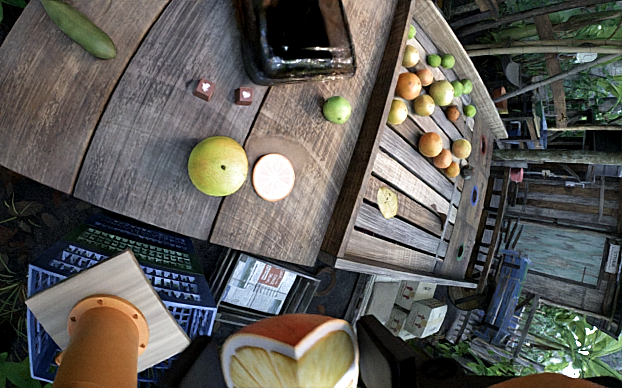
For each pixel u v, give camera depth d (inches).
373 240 23.40
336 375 2.88
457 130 32.77
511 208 152.25
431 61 25.82
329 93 17.92
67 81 8.78
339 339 2.96
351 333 3.35
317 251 18.52
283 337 2.41
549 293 109.32
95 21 9.00
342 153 19.03
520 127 113.25
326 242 18.55
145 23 10.60
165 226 12.58
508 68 70.26
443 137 29.62
